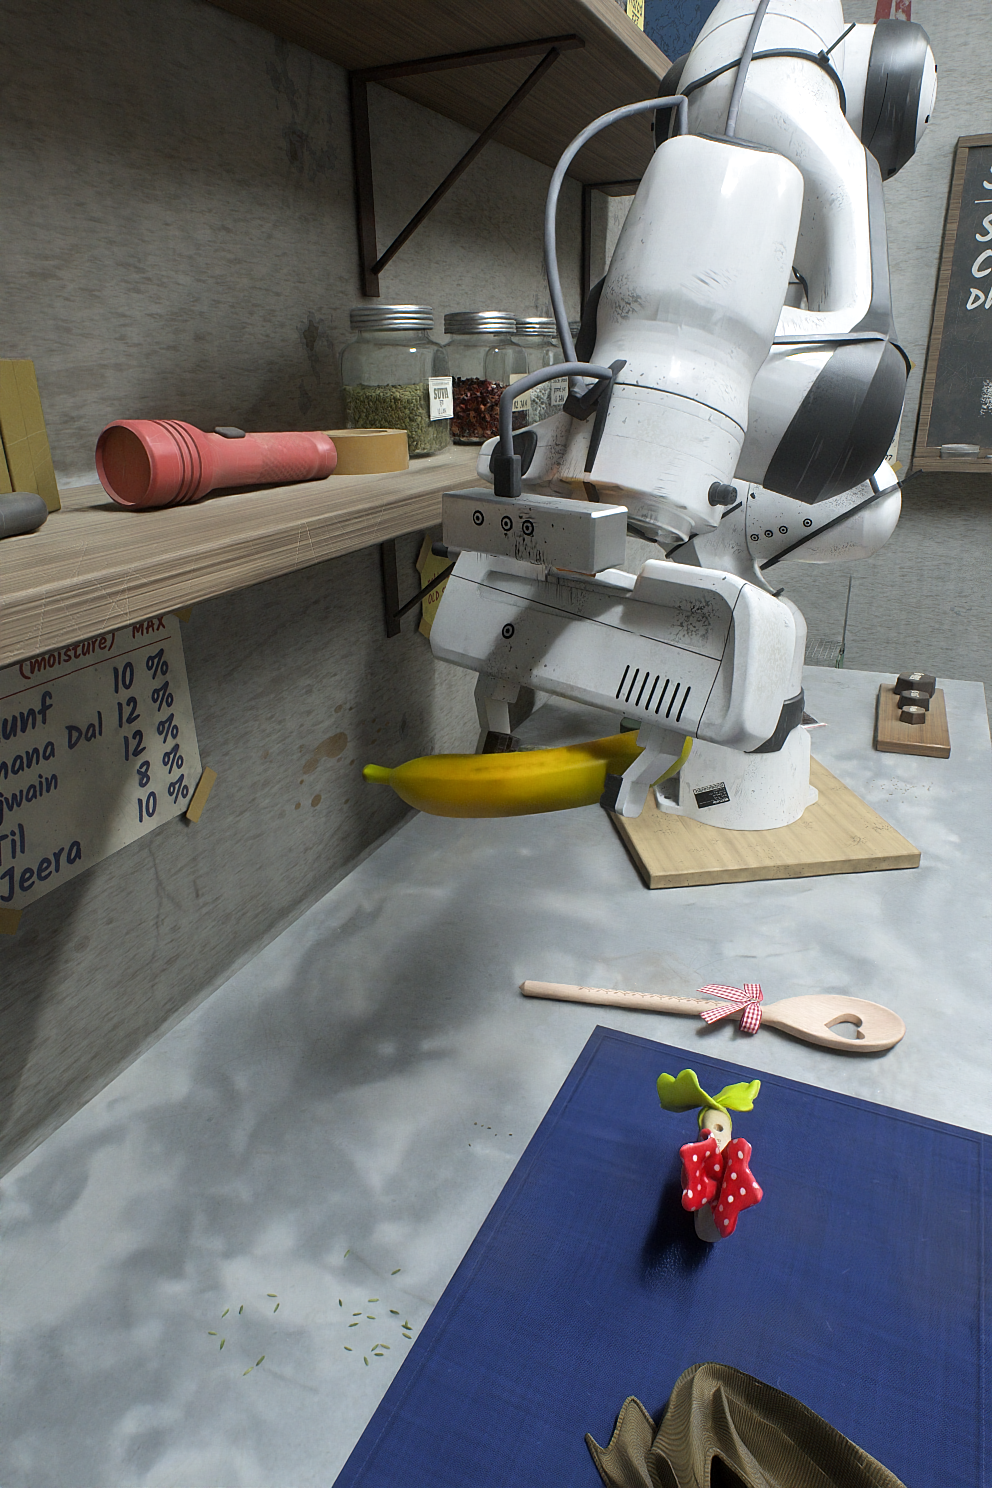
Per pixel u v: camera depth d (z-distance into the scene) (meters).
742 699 0.403
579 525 0.383
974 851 0.987
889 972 0.796
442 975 0.806
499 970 0.811
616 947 0.839
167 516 0.468
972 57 1.725
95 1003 0.686
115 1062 0.712
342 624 0.921
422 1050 0.718
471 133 1.026
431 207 0.829
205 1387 0.483
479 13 0.683
